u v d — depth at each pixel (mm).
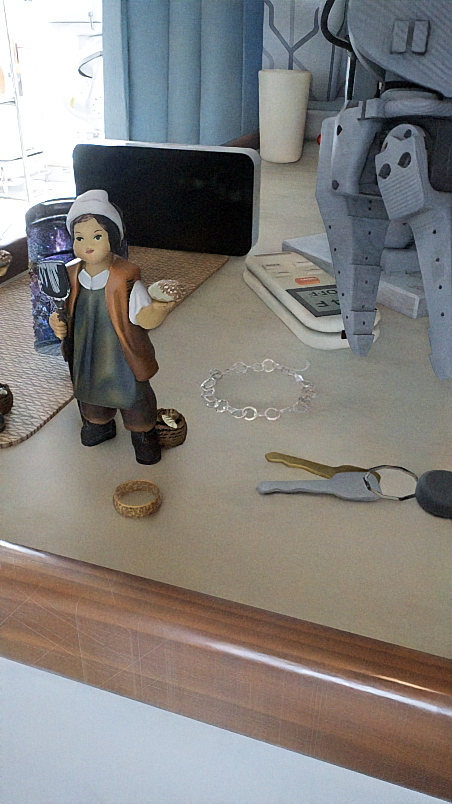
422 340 434
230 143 977
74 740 255
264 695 194
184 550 259
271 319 462
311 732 195
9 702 257
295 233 652
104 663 213
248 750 222
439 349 250
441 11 240
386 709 180
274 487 287
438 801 205
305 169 941
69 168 5119
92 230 261
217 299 494
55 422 339
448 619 230
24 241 539
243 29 993
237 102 1053
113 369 287
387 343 430
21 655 226
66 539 263
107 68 1118
